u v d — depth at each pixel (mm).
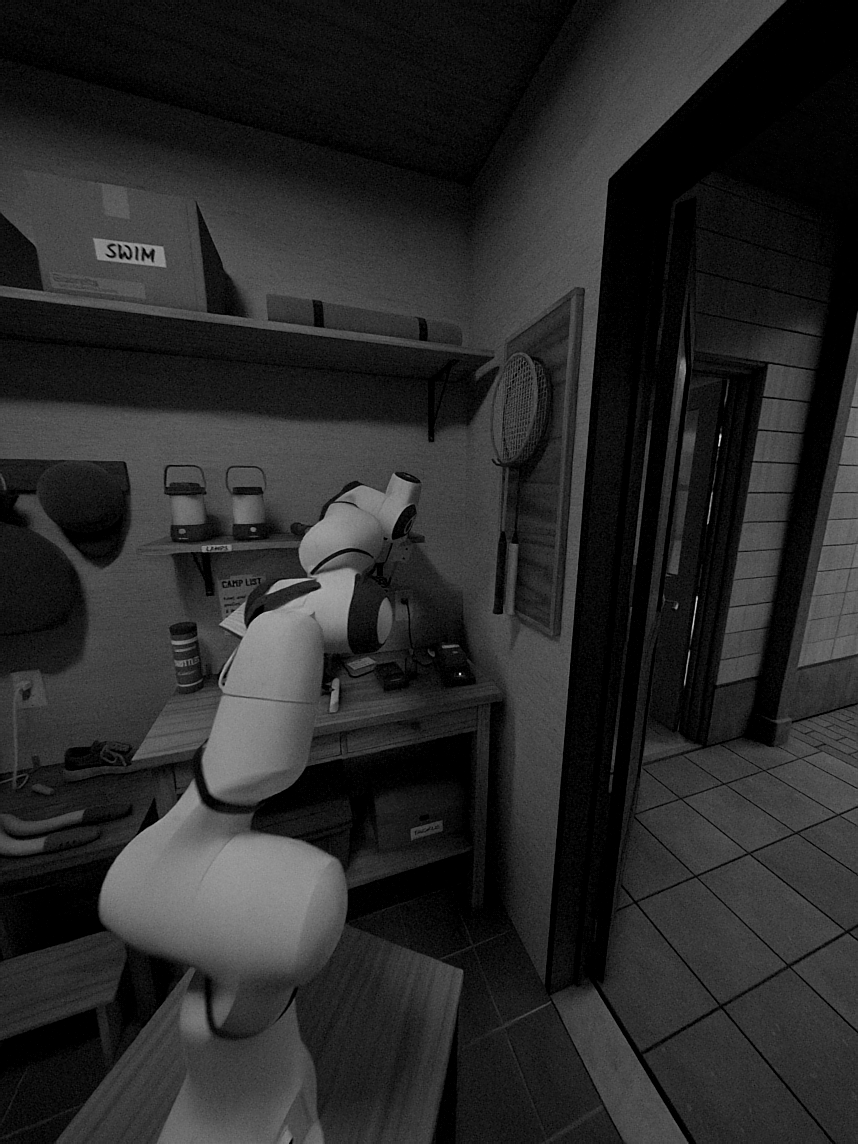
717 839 1625
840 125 1336
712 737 2220
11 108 910
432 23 823
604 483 839
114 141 976
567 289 864
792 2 464
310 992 577
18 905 1063
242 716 403
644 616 916
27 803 1038
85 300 806
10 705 1129
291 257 1143
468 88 956
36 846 881
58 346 1015
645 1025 1058
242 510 1057
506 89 958
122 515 1099
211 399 1145
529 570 1037
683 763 2082
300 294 1168
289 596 534
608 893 1083
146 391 1092
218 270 1017
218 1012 356
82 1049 1011
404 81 939
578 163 809
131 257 831
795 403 1920
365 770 1548
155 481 1139
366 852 1264
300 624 455
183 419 1133
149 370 1086
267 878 360
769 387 1842
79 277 815
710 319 1656
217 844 391
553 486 917
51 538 1086
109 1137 447
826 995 1121
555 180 879
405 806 1264
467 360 1133
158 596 1198
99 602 1151
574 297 808
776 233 1683
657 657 2440
